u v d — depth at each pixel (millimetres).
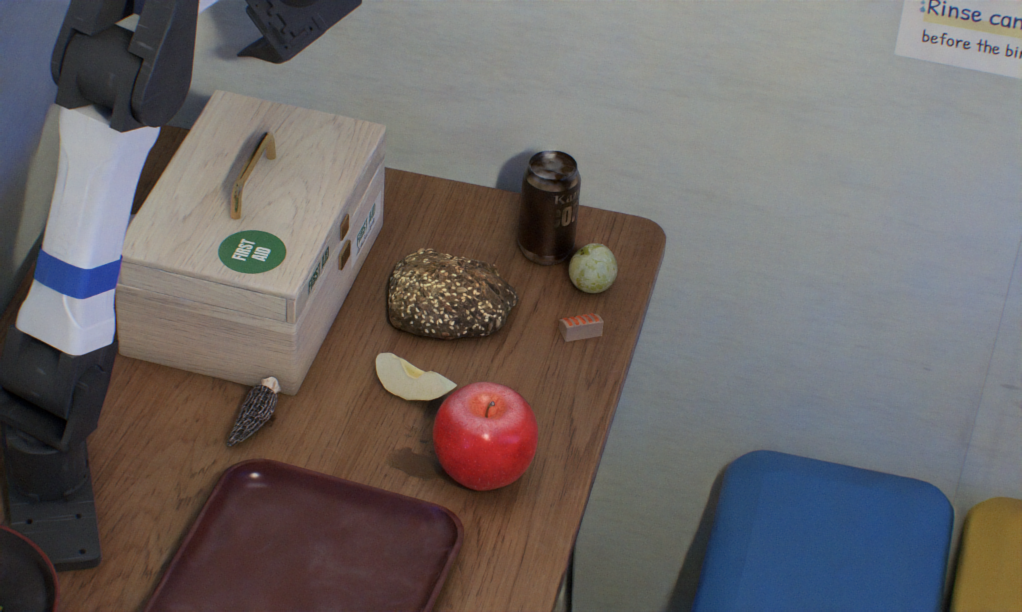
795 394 2498
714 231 2387
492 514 2048
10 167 2216
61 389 1940
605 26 2262
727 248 2397
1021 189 2269
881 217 2328
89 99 1888
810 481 2477
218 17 2359
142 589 1961
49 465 1983
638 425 2577
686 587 2720
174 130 2414
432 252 2252
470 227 2327
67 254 1913
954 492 2534
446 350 2196
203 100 2431
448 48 2320
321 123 2239
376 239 2306
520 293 2260
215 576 1969
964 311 2378
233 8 2348
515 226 2332
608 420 2141
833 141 2285
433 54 2328
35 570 1936
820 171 2311
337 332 2206
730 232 2383
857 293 2395
